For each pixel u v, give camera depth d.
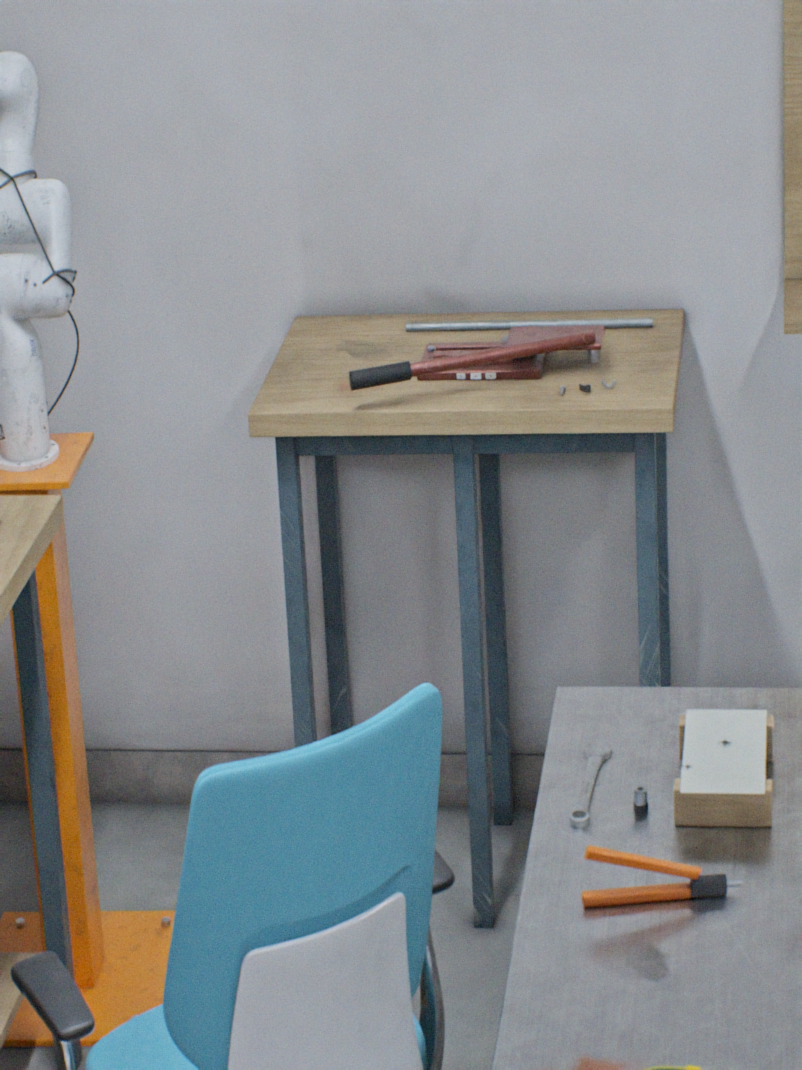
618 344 4.956
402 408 4.747
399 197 5.138
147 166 5.202
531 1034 3.086
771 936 3.232
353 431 4.764
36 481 4.616
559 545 5.305
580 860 3.425
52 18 5.141
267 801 3.246
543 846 3.463
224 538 5.420
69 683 4.821
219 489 5.389
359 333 5.120
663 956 3.211
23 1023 4.892
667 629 5.237
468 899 5.185
